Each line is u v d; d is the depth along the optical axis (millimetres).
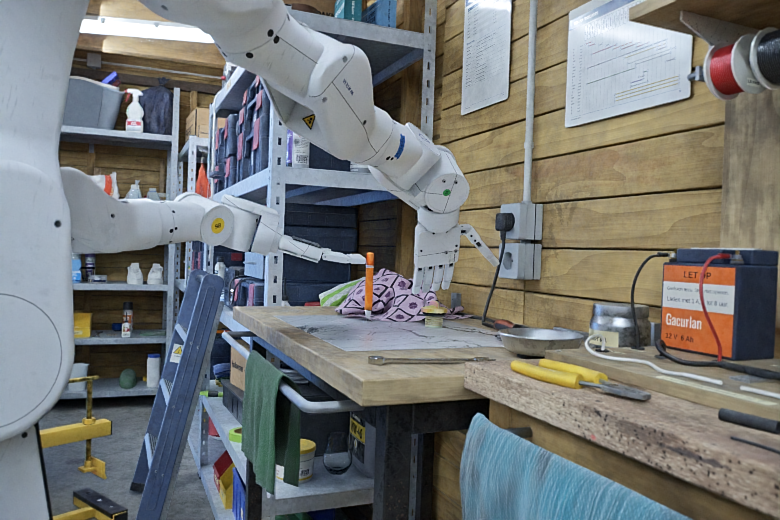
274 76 703
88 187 927
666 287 825
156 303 4382
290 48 686
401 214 2012
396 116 2186
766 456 419
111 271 4264
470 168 1625
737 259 741
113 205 961
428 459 1714
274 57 678
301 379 2078
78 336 3839
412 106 2010
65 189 899
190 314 2652
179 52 3848
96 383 4048
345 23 1673
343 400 906
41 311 610
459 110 1683
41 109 652
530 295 1372
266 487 924
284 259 1925
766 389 573
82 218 920
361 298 1459
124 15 3174
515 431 672
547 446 655
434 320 1236
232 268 2377
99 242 942
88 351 4182
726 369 651
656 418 512
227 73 2508
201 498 2572
